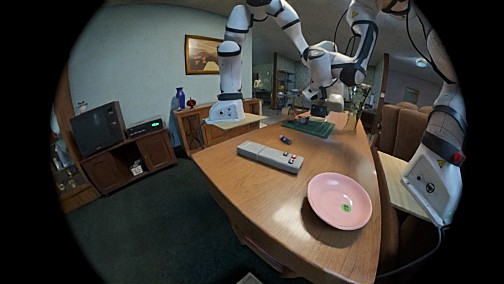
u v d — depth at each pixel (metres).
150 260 0.354
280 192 0.195
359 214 0.119
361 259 0.071
